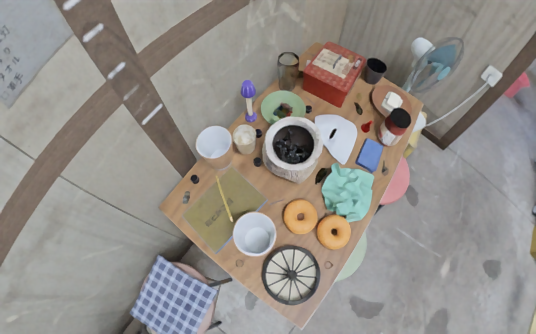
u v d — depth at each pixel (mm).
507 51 676
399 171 893
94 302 632
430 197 1255
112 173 482
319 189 700
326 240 601
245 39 627
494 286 997
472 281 1030
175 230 921
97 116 374
